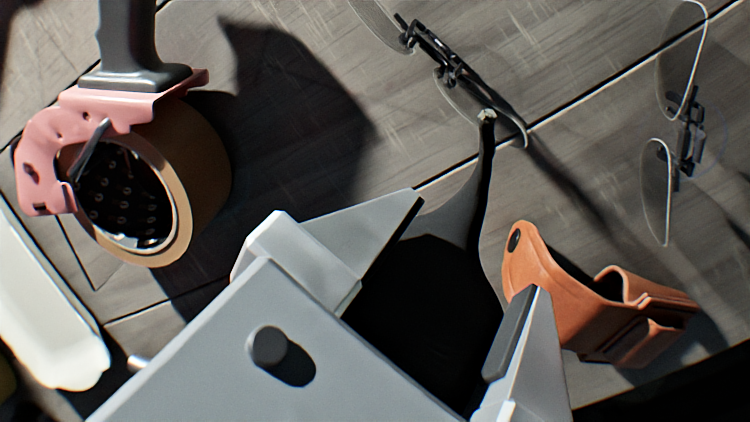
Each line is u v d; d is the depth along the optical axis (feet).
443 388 0.313
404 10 0.841
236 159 0.981
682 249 0.769
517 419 0.243
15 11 1.091
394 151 0.887
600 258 0.813
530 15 0.787
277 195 0.969
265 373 0.192
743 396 3.082
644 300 0.656
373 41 0.865
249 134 0.962
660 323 0.691
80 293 1.206
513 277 0.735
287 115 0.933
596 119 0.781
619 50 0.756
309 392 0.191
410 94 0.862
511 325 0.327
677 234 0.769
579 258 0.824
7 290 1.275
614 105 0.770
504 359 0.295
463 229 0.421
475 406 0.288
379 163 0.898
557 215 0.823
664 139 0.754
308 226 0.324
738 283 0.747
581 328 0.655
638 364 0.685
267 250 0.290
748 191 0.724
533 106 0.808
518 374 0.278
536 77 0.799
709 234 0.753
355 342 0.217
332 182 0.931
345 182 0.923
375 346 0.326
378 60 0.868
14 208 1.222
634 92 0.758
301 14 0.892
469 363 0.331
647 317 0.658
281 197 0.967
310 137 0.927
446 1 0.820
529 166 0.824
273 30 0.912
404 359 0.320
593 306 0.644
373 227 0.345
